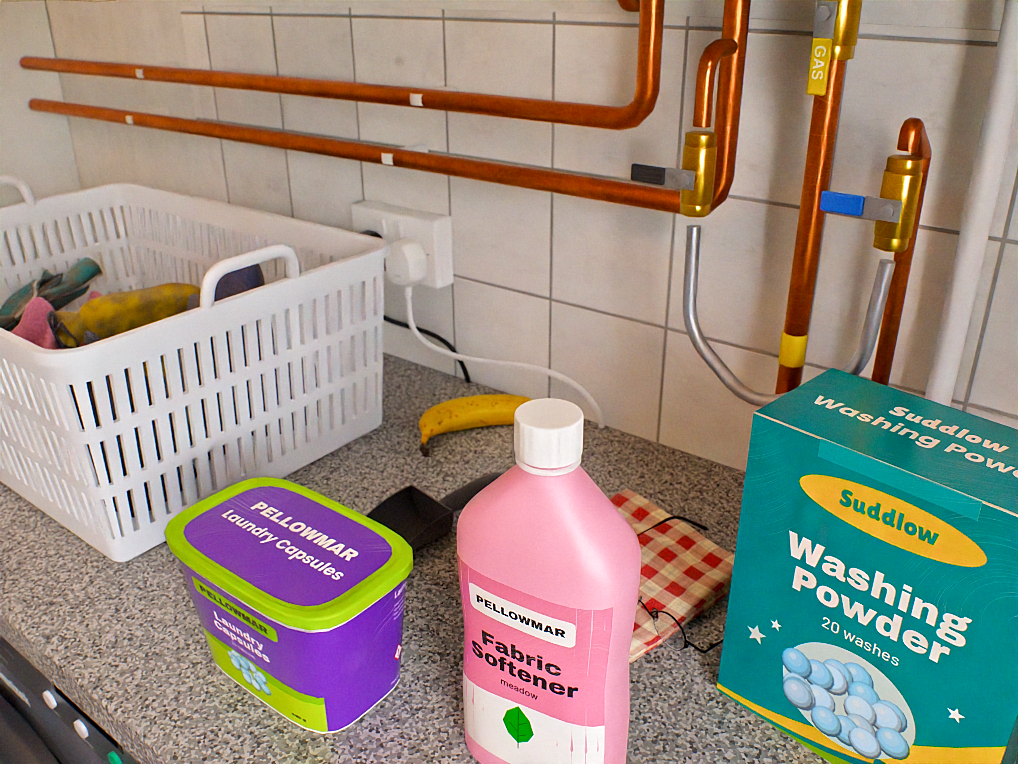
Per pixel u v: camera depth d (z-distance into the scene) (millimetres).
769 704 611
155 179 1439
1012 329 717
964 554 469
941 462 488
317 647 563
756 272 841
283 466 911
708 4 784
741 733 609
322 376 914
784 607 575
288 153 1200
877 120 726
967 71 672
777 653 591
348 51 1066
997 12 650
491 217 1020
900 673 522
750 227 829
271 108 1190
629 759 590
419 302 1144
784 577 567
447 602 740
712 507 868
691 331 777
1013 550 447
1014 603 455
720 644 691
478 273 1063
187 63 1279
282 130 1192
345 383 947
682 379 936
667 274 903
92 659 676
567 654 497
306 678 580
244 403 839
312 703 593
